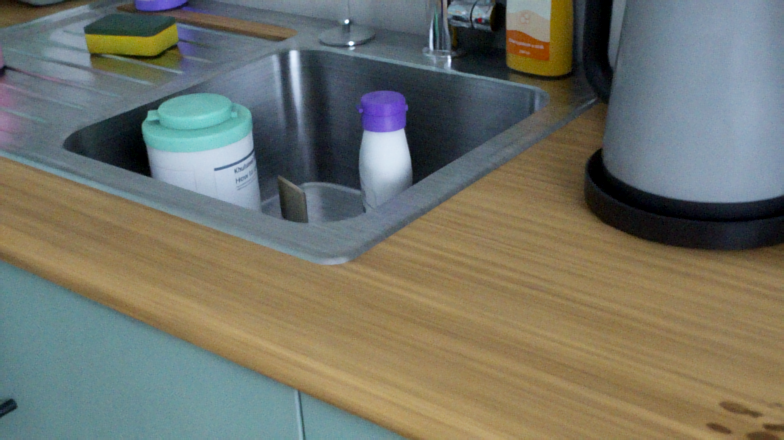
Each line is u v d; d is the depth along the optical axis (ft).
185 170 3.212
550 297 2.210
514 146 2.942
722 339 2.035
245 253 2.460
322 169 4.126
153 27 3.964
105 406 2.768
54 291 2.684
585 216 2.549
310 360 2.052
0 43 3.906
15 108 3.528
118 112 3.397
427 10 3.681
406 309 2.194
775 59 2.220
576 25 3.563
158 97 3.517
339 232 2.518
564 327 2.101
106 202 2.763
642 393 1.889
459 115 3.638
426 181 2.766
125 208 2.722
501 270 2.326
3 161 3.062
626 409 1.849
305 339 2.108
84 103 3.540
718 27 2.199
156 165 3.259
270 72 3.914
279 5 4.402
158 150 3.217
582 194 2.664
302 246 2.450
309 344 2.090
